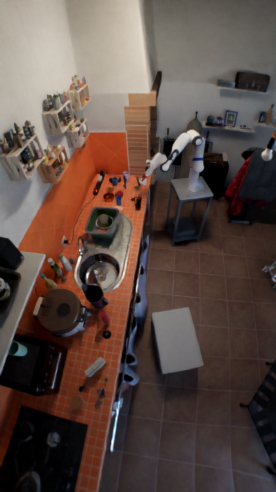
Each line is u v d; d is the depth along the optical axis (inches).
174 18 76.63
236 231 126.35
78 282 70.53
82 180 89.51
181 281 108.55
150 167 82.41
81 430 44.64
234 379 79.40
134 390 79.67
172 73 96.30
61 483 38.37
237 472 60.48
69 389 50.99
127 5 51.98
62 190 72.53
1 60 35.54
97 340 58.96
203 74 94.01
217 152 130.39
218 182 131.52
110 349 57.35
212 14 73.80
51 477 38.95
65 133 68.21
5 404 46.07
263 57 82.25
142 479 60.68
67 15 54.94
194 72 94.02
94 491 37.74
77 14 54.74
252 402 65.54
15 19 37.24
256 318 94.35
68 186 76.84
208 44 82.46
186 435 68.33
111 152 94.50
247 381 78.31
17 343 42.38
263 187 101.39
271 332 89.63
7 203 46.08
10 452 41.35
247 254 116.14
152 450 65.88
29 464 40.28
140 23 54.93
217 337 90.75
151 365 85.46
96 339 59.14
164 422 71.72
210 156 123.19
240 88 90.06
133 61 63.40
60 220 73.70
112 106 76.89
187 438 67.67
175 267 113.60
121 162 98.39
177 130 123.02
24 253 38.30
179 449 65.58
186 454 64.45
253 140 118.28
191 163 85.51
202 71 92.89
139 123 81.51
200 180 94.36
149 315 98.82
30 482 38.04
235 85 91.91
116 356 56.15
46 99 51.96
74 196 83.33
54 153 58.34
